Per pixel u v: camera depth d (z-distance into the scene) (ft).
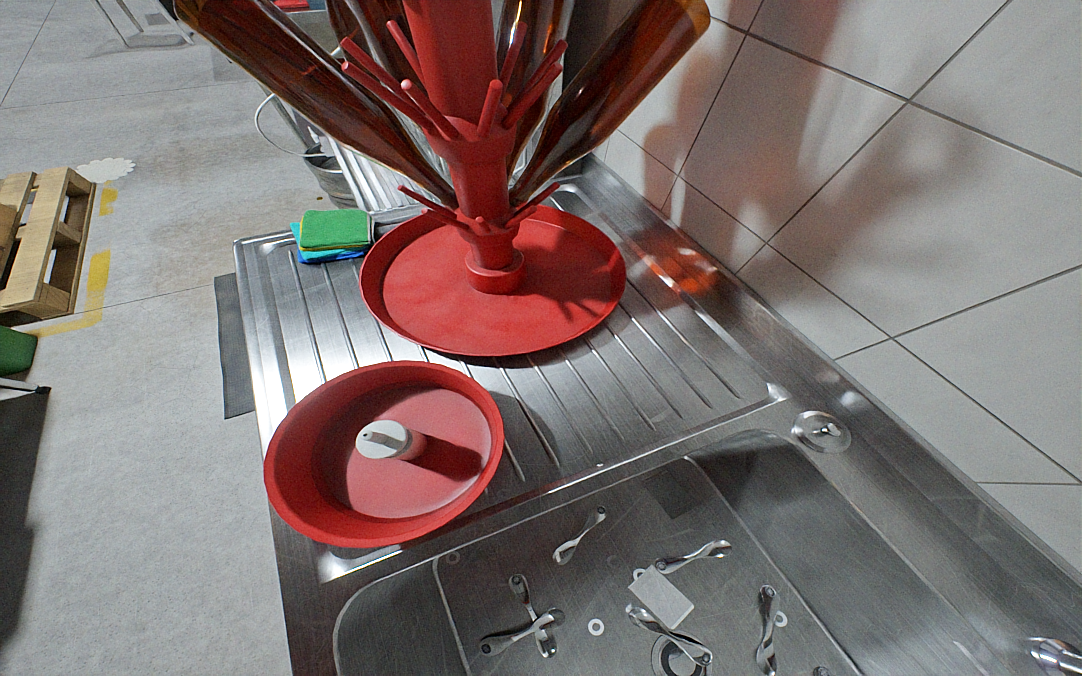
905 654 1.464
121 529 3.509
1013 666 1.110
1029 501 1.136
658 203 2.032
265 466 1.163
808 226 1.344
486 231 1.377
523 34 1.030
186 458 3.896
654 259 2.074
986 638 1.147
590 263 2.036
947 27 0.839
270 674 2.960
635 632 1.850
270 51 4.639
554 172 2.541
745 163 1.449
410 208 2.270
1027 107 0.794
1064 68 0.732
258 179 6.732
